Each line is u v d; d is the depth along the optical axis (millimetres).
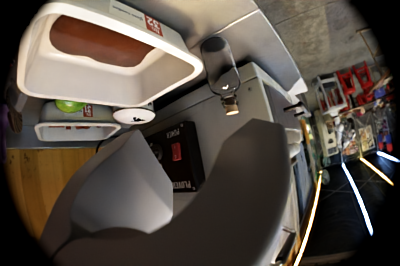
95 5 91
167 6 144
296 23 1281
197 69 189
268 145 60
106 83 217
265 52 263
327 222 2613
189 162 309
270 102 265
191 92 349
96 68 204
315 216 3337
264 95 256
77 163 440
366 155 4990
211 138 317
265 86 270
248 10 164
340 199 3487
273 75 361
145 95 245
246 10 164
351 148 5516
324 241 1857
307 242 2183
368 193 2776
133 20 121
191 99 349
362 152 5137
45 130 299
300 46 1695
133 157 97
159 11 149
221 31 200
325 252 1558
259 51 258
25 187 284
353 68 2259
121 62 214
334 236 1844
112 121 331
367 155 4954
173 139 336
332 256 1289
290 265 1463
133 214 91
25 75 102
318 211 3621
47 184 326
